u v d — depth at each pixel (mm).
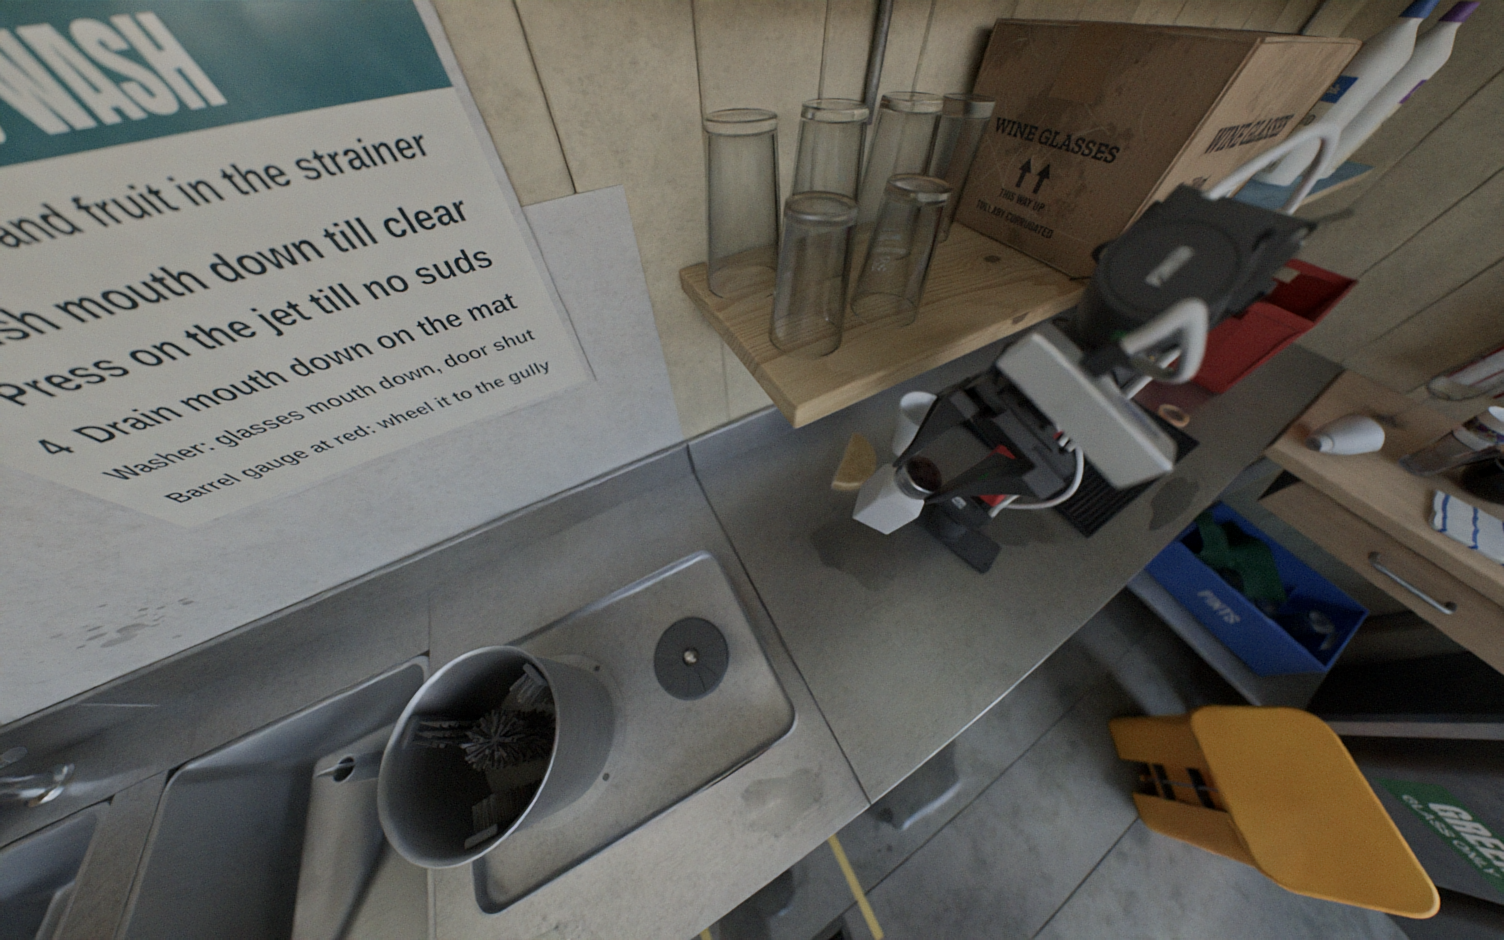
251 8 183
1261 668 972
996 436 266
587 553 656
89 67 170
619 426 580
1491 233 673
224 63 191
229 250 243
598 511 693
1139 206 334
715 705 505
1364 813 649
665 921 379
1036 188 404
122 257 220
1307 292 853
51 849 443
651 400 574
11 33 154
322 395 340
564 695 381
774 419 752
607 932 374
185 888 421
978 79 407
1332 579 1069
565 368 455
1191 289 154
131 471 301
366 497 448
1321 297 836
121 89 179
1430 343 785
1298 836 688
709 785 431
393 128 243
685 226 409
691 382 591
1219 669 1013
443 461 469
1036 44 348
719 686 520
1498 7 586
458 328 361
